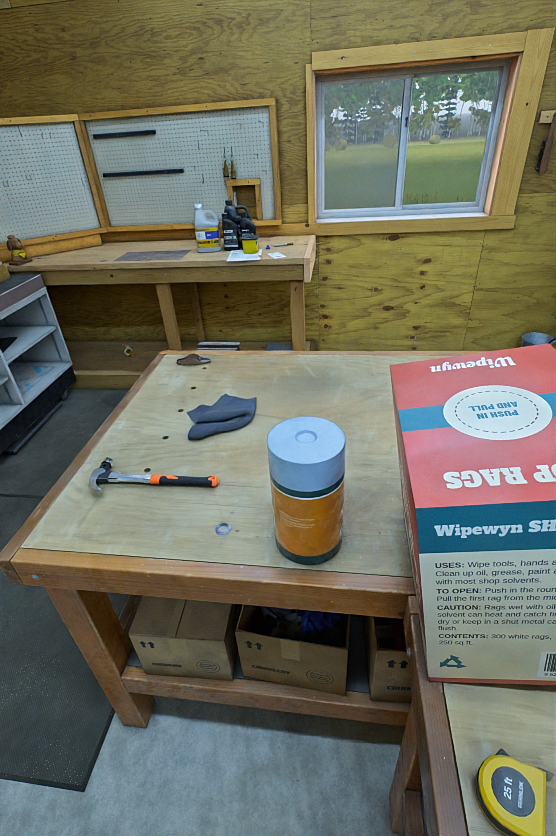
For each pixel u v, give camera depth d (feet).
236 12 8.693
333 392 4.899
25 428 9.581
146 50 9.225
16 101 10.075
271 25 8.730
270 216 10.489
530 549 1.707
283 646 3.799
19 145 9.555
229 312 12.247
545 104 8.835
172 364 5.739
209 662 4.073
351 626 4.616
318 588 2.885
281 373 5.347
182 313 12.457
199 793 4.461
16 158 9.626
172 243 10.912
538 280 10.695
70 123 10.176
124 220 11.005
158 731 4.946
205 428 4.315
